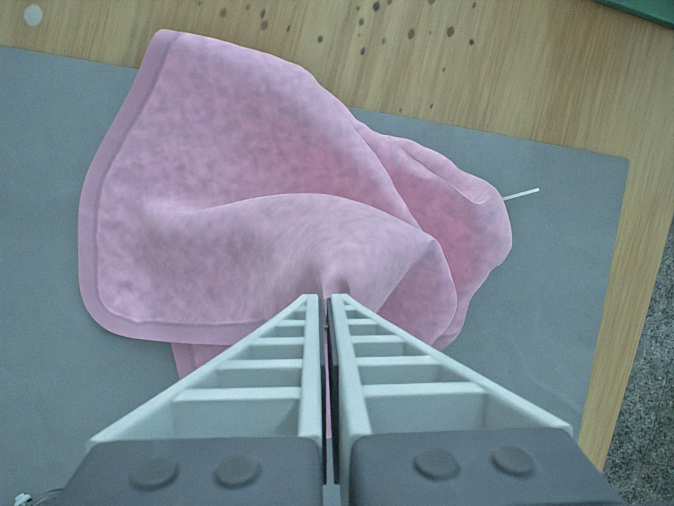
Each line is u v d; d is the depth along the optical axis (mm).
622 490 1225
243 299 173
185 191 194
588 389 230
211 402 67
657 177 226
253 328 168
